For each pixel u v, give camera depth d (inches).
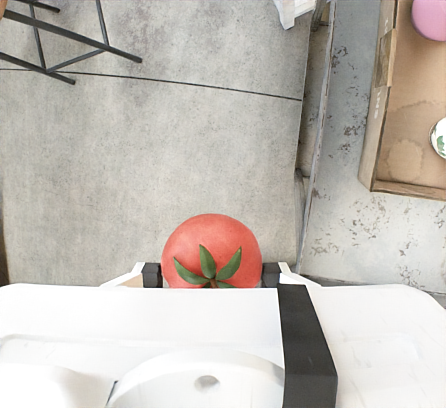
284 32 40.33
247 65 42.54
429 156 11.89
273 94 42.97
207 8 41.32
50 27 29.27
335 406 3.01
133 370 3.19
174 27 42.92
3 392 2.64
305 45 40.28
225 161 47.00
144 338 4.10
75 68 47.52
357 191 13.20
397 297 5.05
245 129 45.10
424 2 8.89
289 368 3.03
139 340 4.06
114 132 49.23
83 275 58.62
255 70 42.53
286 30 40.20
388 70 9.70
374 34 11.33
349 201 13.39
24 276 62.30
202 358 3.03
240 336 4.18
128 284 6.36
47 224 57.08
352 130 12.56
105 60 46.23
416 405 2.93
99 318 4.48
